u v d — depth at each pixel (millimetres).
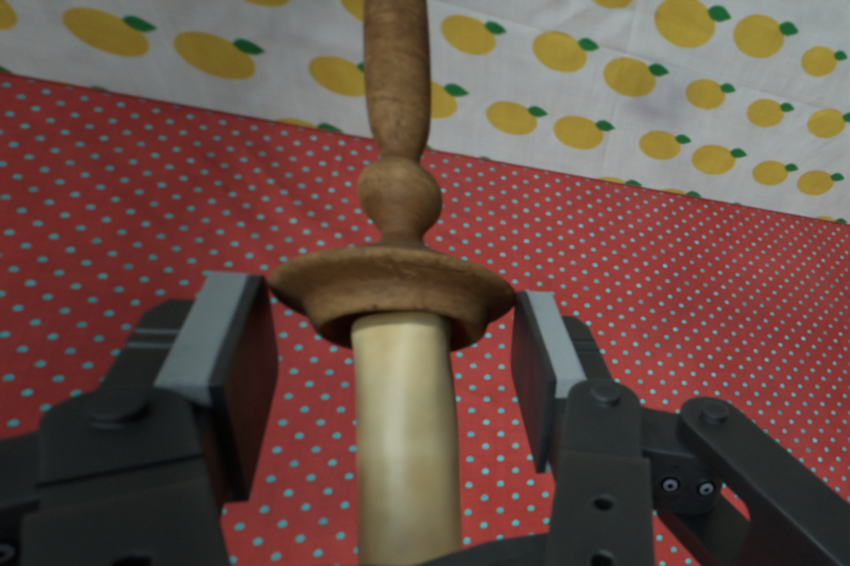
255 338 95
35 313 374
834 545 85
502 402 467
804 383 608
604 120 586
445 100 535
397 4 124
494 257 536
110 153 446
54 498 58
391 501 99
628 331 553
